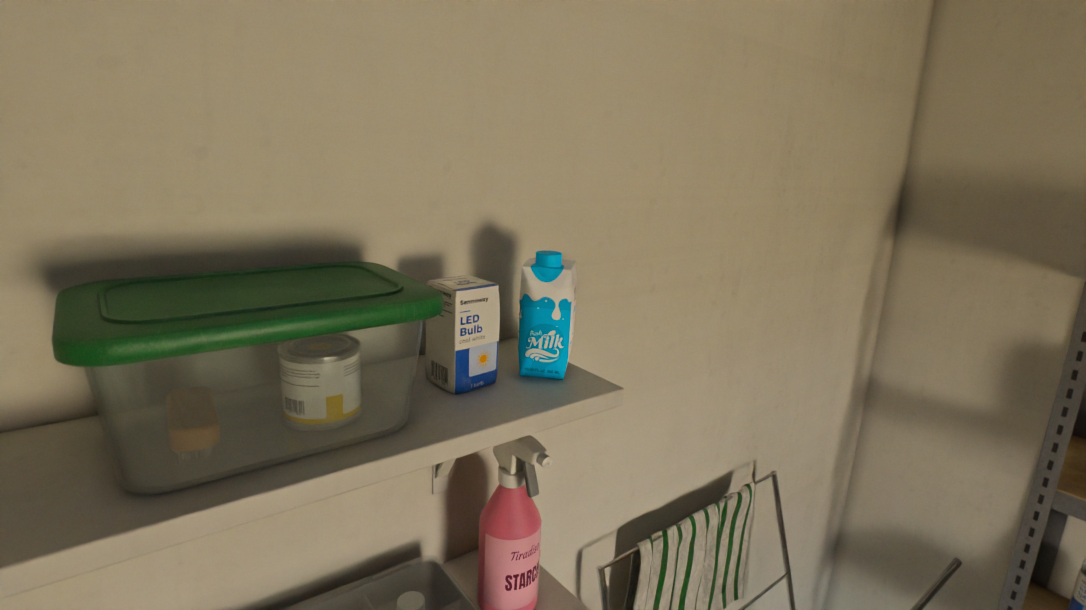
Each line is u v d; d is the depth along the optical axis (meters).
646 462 1.112
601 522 1.064
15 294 0.489
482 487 0.867
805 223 1.307
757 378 1.312
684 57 0.951
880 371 1.709
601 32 0.833
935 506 1.623
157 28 0.514
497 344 0.664
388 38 0.646
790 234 1.275
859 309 1.590
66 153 0.492
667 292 1.046
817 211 1.331
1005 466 1.483
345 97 0.631
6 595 0.350
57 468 0.453
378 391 0.635
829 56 1.232
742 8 1.019
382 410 0.591
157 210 0.543
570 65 0.811
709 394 1.201
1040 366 1.407
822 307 1.445
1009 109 1.406
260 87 0.577
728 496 1.213
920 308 1.608
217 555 0.642
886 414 1.706
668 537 1.082
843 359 1.590
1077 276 1.336
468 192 0.751
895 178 1.569
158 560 0.604
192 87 0.540
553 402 0.634
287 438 0.524
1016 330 1.439
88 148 0.501
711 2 0.966
